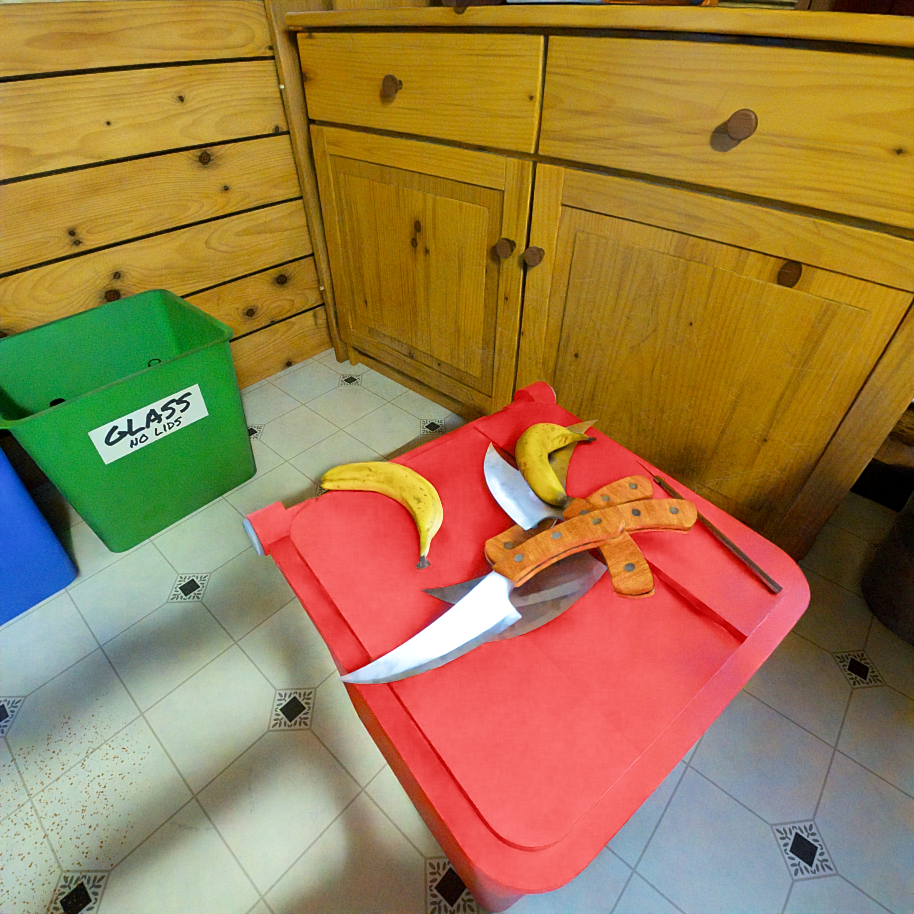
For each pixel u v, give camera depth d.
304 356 1.566
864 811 0.672
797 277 0.656
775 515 0.846
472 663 0.395
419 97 0.898
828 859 0.631
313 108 1.088
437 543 0.485
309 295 1.480
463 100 0.844
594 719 0.363
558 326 0.955
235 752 0.731
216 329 0.983
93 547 1.013
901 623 0.857
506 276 0.971
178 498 1.038
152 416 0.906
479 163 0.885
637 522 0.468
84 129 0.921
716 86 0.605
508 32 0.756
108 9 0.865
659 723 0.370
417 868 0.630
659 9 0.587
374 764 0.723
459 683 0.383
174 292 1.188
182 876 0.616
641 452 0.965
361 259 1.239
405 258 1.134
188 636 0.870
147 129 0.999
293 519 0.521
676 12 0.578
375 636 0.412
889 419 0.657
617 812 0.329
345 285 1.340
